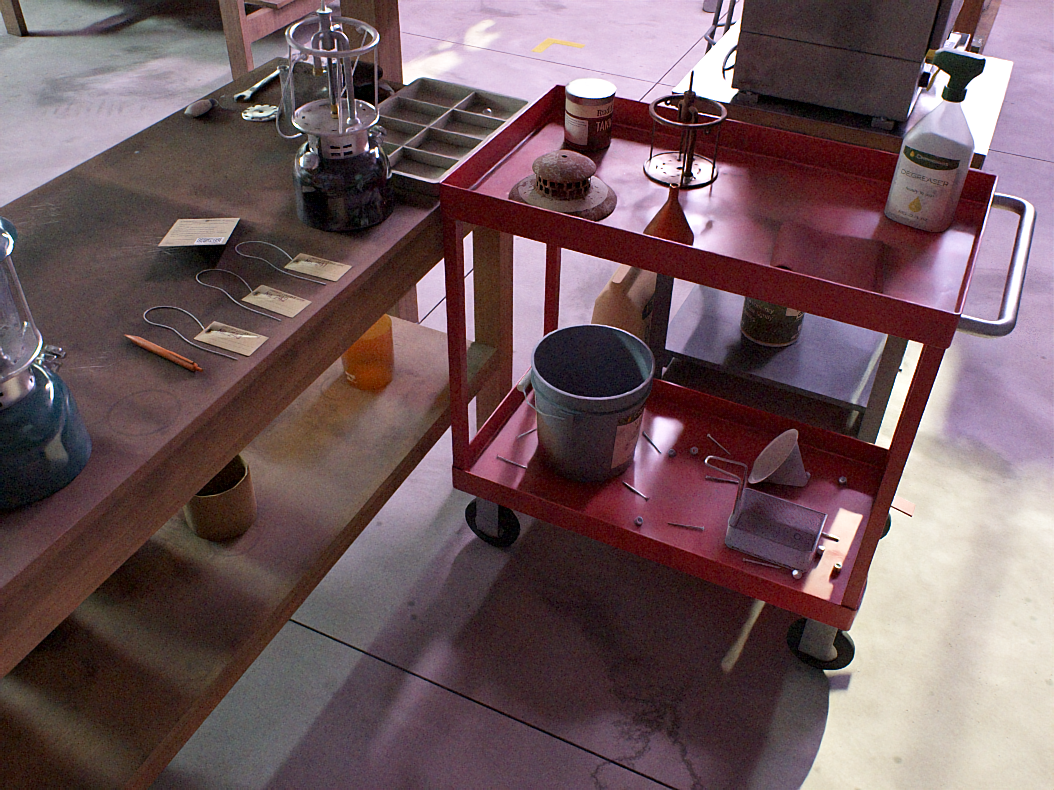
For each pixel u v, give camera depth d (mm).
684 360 2485
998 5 3960
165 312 1401
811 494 2028
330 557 1754
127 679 1525
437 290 2888
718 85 2046
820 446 2126
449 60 4218
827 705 1854
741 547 1910
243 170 1729
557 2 4796
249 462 1894
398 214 1622
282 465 1889
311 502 1816
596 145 1809
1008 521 2221
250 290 1445
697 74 2088
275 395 1379
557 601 2030
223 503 1693
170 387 1275
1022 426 2469
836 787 1730
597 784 1727
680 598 2041
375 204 1573
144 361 1316
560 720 1821
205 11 4624
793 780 1739
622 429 1961
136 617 1614
